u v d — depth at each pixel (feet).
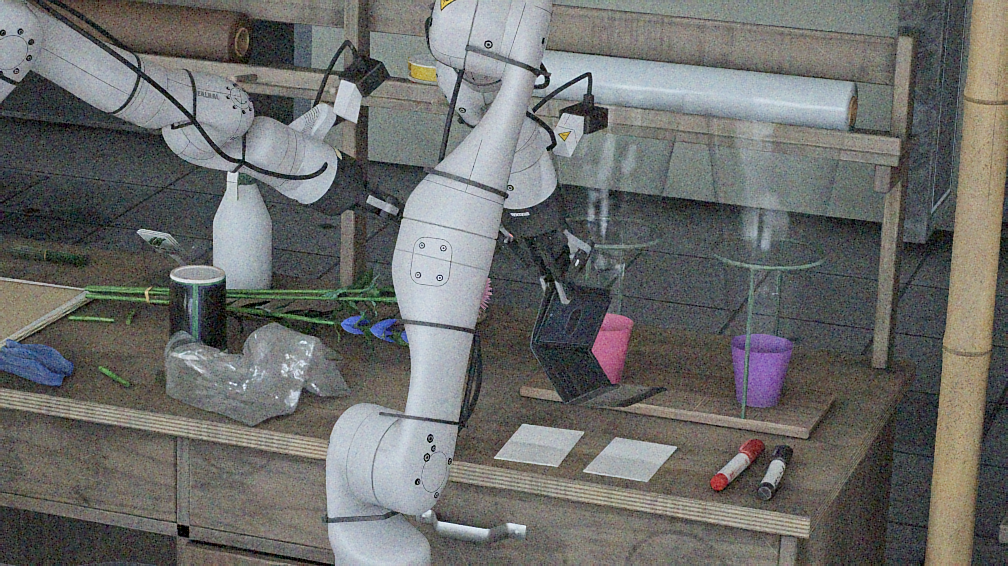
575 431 9.735
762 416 9.857
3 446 10.201
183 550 9.975
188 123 9.053
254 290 10.755
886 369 10.619
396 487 7.718
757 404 9.947
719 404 9.976
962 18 18.373
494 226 7.813
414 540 7.959
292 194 9.540
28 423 10.130
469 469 9.382
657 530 9.300
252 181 11.262
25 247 11.775
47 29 8.735
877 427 10.027
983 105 9.209
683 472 9.366
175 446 9.927
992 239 9.370
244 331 10.818
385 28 11.115
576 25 10.807
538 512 9.449
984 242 9.362
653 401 9.983
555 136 9.401
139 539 12.272
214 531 9.973
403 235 7.804
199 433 9.744
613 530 9.362
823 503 9.168
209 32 11.075
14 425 10.156
